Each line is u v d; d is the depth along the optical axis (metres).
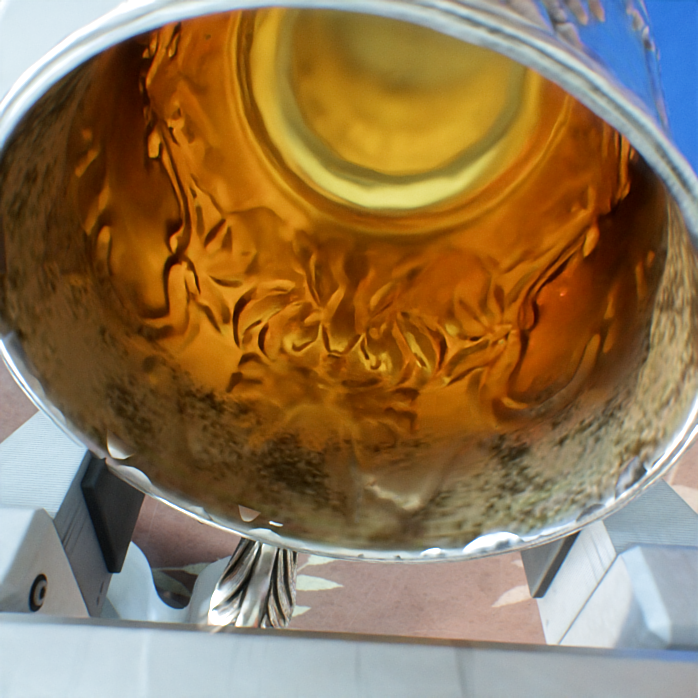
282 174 0.142
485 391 0.105
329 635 0.051
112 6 0.158
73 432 0.080
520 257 0.125
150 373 0.095
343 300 0.136
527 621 0.368
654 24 0.188
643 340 0.073
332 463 0.102
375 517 0.094
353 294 0.137
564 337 0.096
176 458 0.092
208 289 0.116
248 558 0.093
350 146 0.140
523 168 0.131
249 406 0.106
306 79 0.131
